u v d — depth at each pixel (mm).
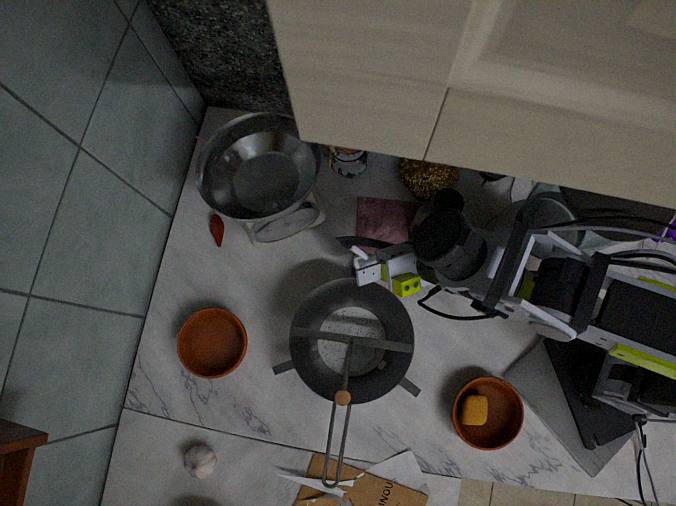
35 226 476
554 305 378
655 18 115
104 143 576
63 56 466
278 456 720
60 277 535
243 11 594
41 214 483
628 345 352
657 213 440
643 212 440
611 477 702
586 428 704
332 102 195
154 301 784
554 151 198
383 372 718
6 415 467
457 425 701
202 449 698
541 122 178
